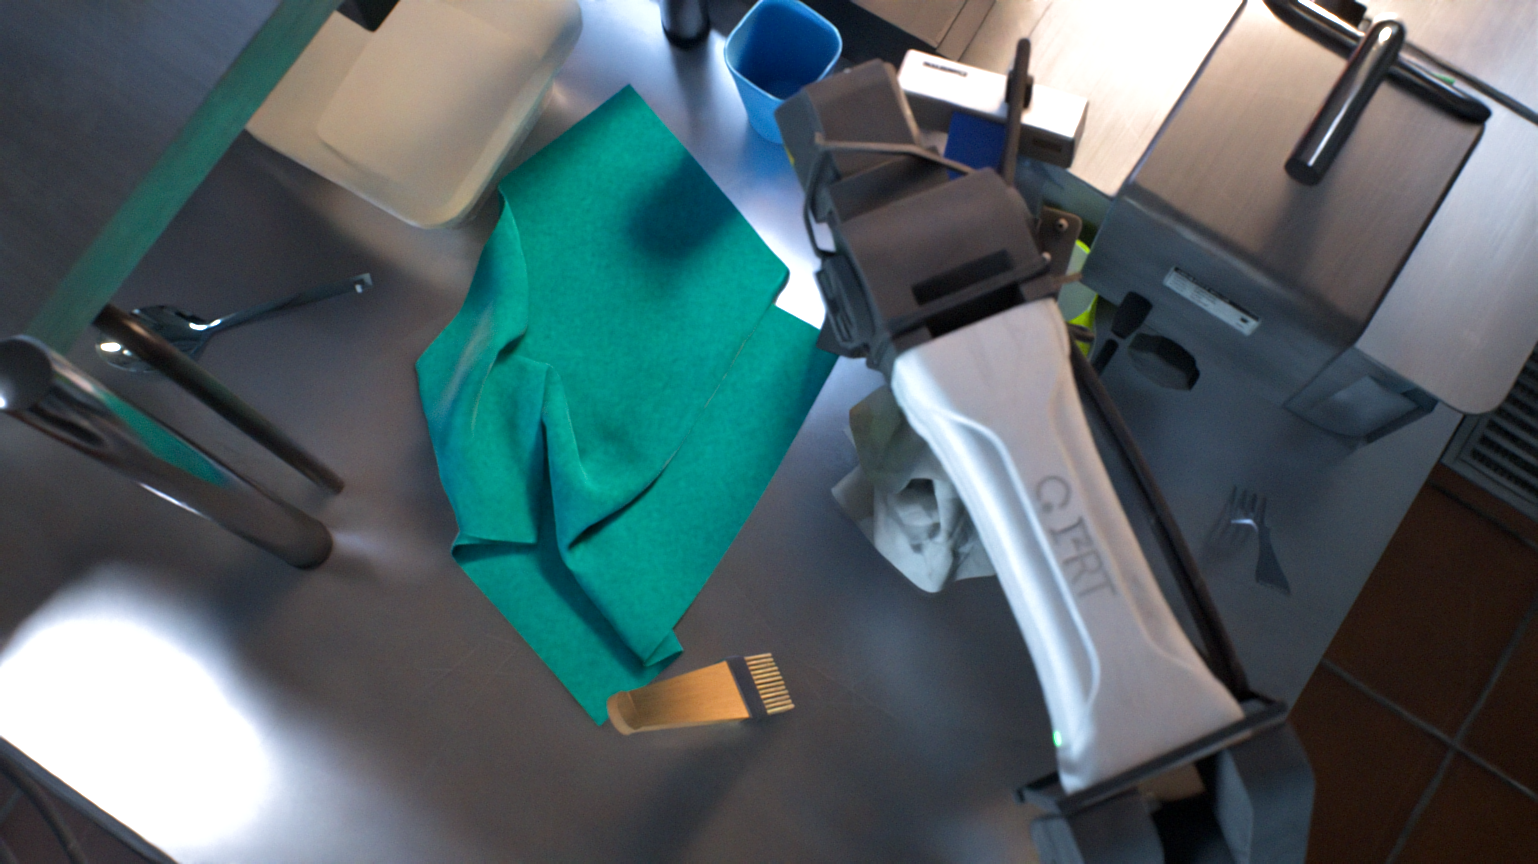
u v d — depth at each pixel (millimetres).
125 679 1099
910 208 677
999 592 1116
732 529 1122
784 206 1174
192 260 1161
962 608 1114
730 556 1120
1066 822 614
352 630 1107
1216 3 988
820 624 1110
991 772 1091
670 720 947
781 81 1190
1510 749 1917
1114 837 613
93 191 733
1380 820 1899
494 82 1084
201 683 1099
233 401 909
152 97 743
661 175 1177
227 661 1102
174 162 750
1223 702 629
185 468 858
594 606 1110
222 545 1118
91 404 743
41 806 779
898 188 726
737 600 1113
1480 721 1924
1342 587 1119
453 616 1110
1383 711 1925
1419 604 1952
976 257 666
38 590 1111
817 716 1097
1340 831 1895
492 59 1086
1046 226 855
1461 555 1965
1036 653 666
